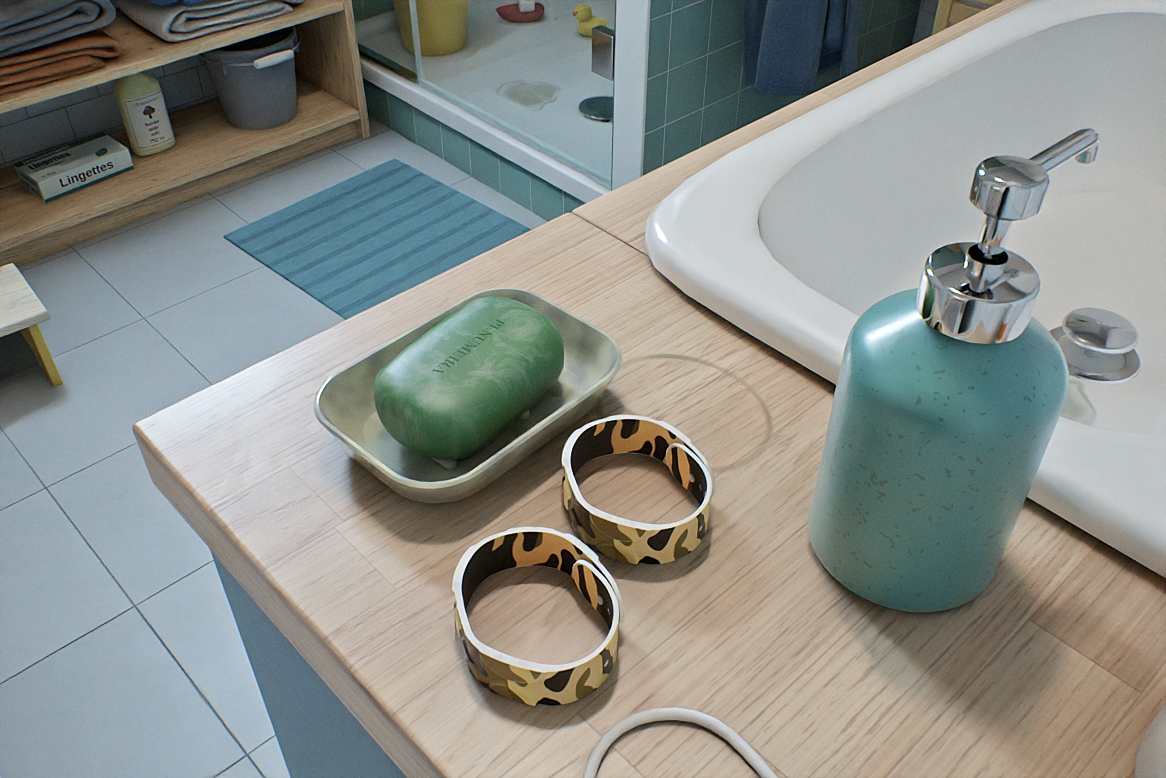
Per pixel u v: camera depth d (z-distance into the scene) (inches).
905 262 28.95
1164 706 13.96
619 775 13.17
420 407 16.20
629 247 22.23
